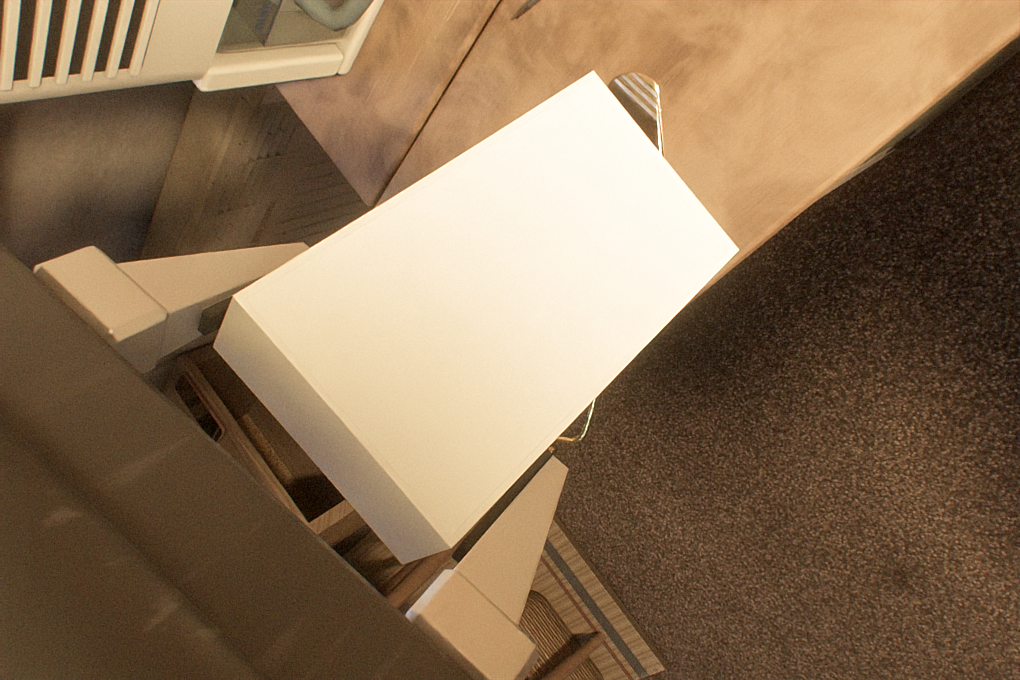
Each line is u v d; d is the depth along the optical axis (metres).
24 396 0.099
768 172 0.291
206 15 0.299
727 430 1.341
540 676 1.650
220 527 0.099
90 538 0.082
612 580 1.641
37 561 0.076
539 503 0.141
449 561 1.963
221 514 0.100
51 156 0.905
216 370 1.652
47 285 0.123
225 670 0.079
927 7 0.243
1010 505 1.106
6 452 0.084
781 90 0.278
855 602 1.311
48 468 0.088
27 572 0.075
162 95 0.942
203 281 0.139
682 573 1.518
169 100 0.958
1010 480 1.094
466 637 0.114
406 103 0.386
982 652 1.208
